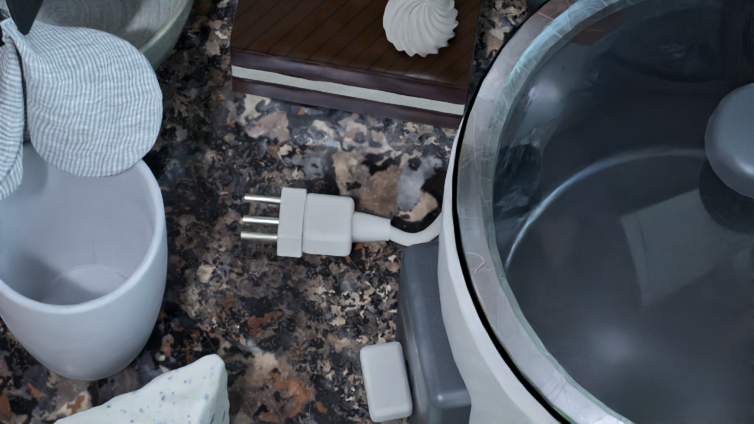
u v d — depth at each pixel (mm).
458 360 831
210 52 1034
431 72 984
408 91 994
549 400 762
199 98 1022
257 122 1017
